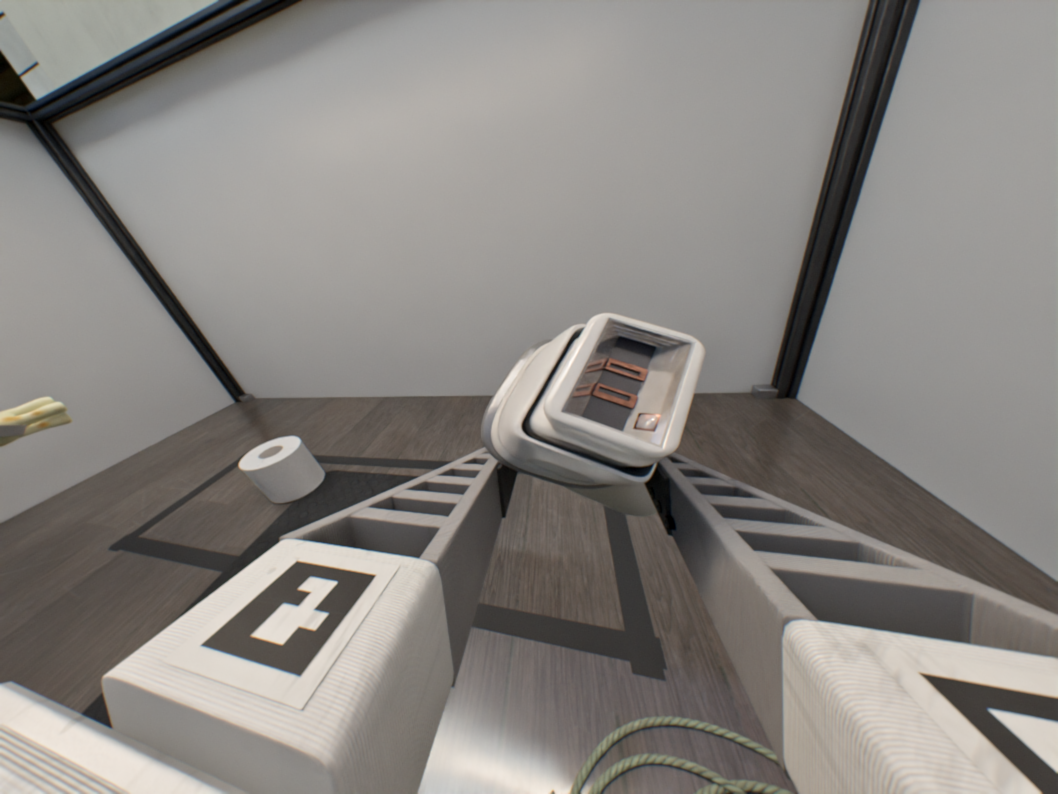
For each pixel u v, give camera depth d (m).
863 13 0.383
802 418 0.561
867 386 0.464
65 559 0.508
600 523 0.423
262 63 0.559
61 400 0.714
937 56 0.343
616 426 0.052
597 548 0.390
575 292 0.639
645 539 0.392
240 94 0.594
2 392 0.641
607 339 0.058
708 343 0.630
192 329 0.953
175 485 0.658
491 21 0.463
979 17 0.307
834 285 0.504
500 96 0.505
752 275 0.552
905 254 0.395
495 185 0.573
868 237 0.440
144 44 0.562
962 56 0.322
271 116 0.601
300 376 0.969
